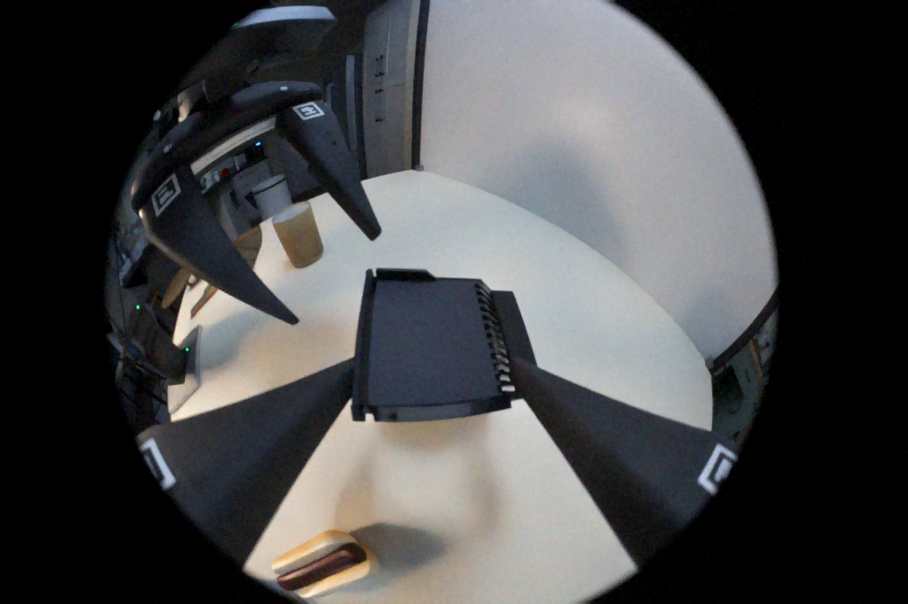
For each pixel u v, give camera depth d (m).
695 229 0.154
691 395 0.131
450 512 0.105
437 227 0.410
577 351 0.228
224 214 0.622
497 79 0.317
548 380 0.064
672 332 0.248
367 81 0.913
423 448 0.151
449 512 0.105
